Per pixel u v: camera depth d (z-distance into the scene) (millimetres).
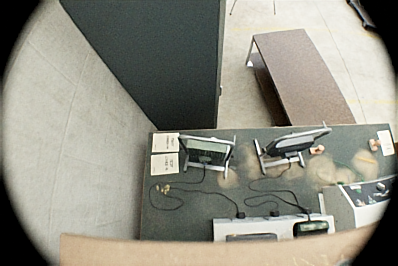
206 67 767
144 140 1179
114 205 762
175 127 1440
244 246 315
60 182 470
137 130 1068
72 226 496
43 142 421
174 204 870
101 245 329
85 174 586
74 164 535
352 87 1987
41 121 417
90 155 621
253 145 950
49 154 439
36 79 398
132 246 326
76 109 555
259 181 882
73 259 319
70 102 528
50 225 412
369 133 924
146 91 936
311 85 1528
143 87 901
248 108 1972
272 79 1581
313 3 2573
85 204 571
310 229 598
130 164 953
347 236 302
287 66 1615
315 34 2318
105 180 708
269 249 310
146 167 945
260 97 2012
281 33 1770
